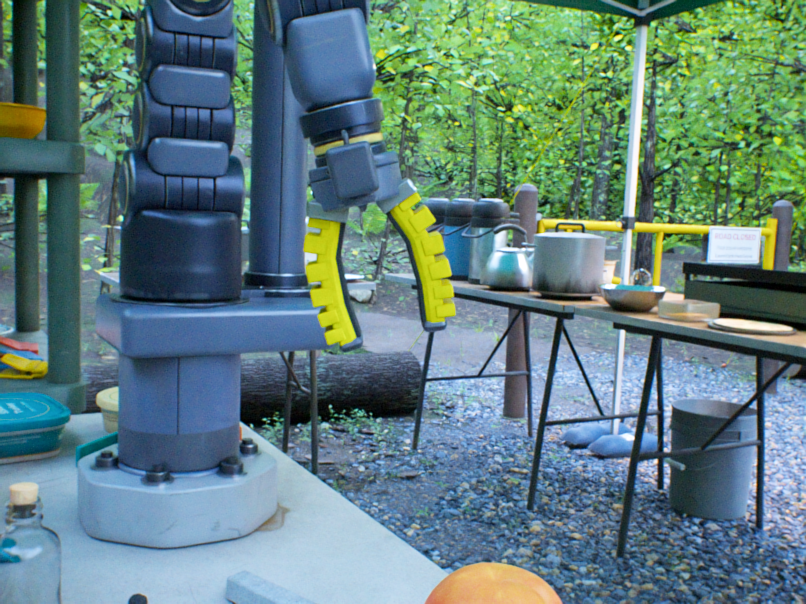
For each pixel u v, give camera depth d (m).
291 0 0.437
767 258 5.129
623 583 2.433
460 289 3.229
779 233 5.128
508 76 15.016
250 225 0.789
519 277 3.082
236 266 0.709
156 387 0.682
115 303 0.685
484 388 5.104
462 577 0.460
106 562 0.637
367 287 3.229
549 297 2.944
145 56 0.659
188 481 0.682
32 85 1.548
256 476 0.705
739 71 8.291
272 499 0.738
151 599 0.580
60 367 1.149
